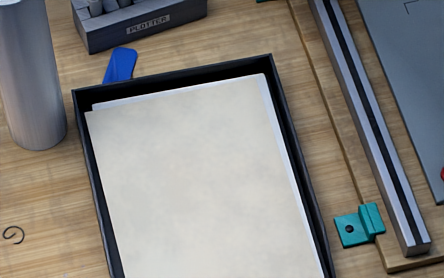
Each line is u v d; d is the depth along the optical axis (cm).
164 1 110.2
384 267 101.5
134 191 103.8
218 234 101.8
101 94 107.9
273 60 107.6
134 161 105.1
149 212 102.9
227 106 107.3
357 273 101.7
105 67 111.3
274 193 103.4
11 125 105.4
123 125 106.7
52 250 103.4
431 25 110.2
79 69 111.3
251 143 105.6
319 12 109.5
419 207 102.8
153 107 107.4
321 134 107.6
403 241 99.8
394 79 107.7
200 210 102.8
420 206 102.9
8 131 108.6
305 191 103.8
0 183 106.3
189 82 108.9
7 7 90.0
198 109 107.2
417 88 107.3
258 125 106.3
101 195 105.2
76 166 106.9
